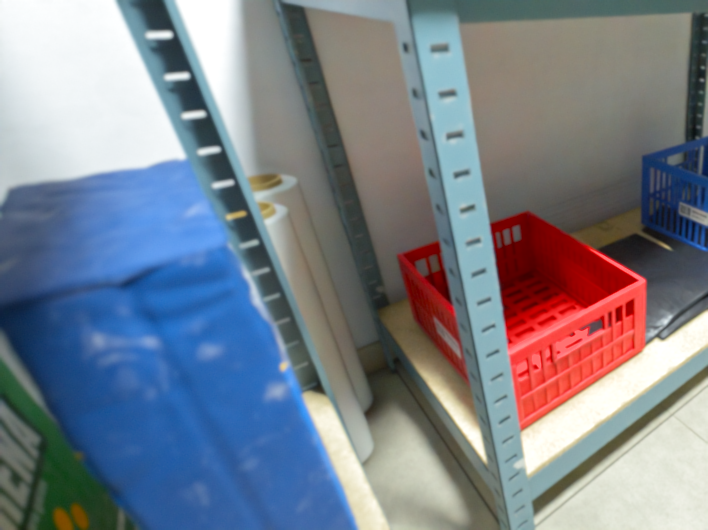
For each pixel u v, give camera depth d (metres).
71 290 0.253
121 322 0.271
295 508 0.377
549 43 1.127
